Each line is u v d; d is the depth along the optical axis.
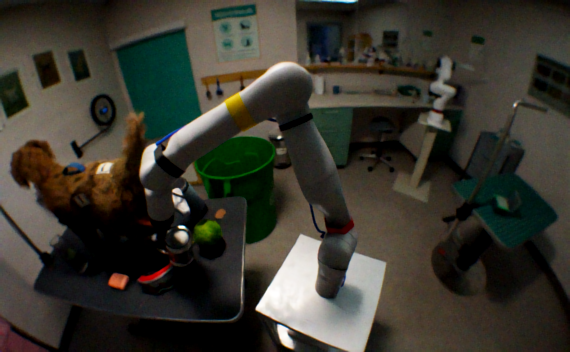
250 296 1.409
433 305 1.171
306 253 0.843
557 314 0.624
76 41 1.230
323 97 2.229
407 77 2.372
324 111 2.076
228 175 1.919
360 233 1.803
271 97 0.326
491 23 1.254
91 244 0.652
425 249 1.569
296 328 0.601
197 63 2.113
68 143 1.334
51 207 0.502
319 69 2.294
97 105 1.706
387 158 2.725
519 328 0.765
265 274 1.554
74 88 1.343
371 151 2.956
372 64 2.187
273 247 1.759
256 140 1.745
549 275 0.918
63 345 0.834
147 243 0.665
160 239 0.566
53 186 0.497
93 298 0.580
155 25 1.750
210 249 0.795
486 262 1.320
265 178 1.452
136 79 2.077
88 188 0.494
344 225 0.525
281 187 2.411
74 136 1.407
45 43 0.868
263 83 0.318
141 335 1.114
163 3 1.612
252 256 1.695
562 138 0.826
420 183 2.272
